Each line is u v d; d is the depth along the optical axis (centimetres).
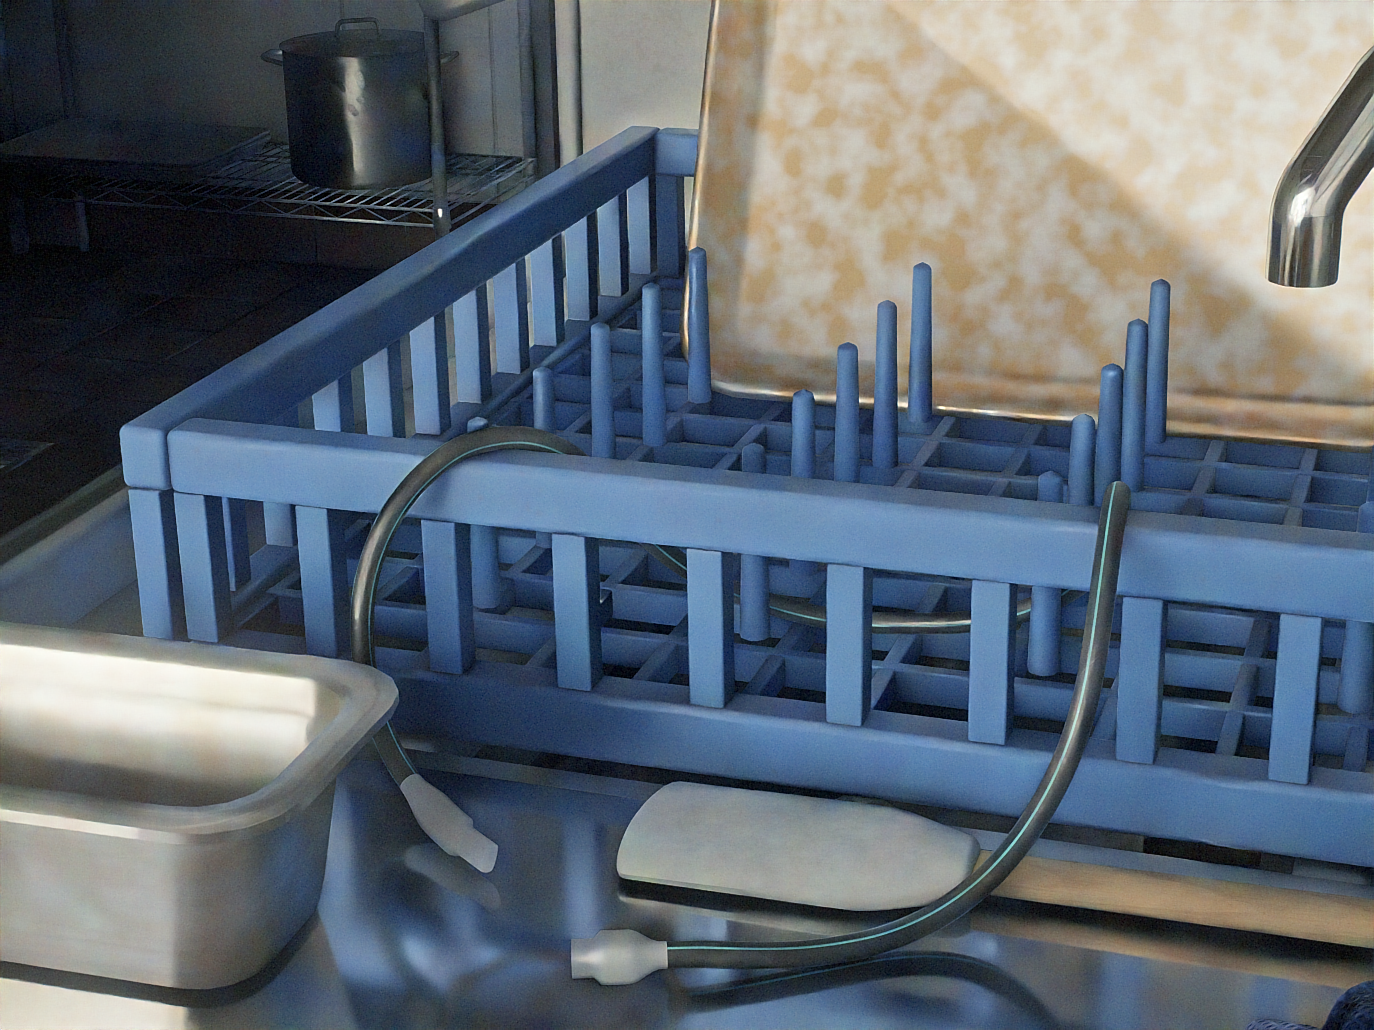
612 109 137.1
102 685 71.8
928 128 106.9
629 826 72.6
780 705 76.7
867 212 107.7
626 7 134.7
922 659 126.1
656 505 74.5
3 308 459.3
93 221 498.5
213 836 60.9
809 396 85.6
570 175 113.4
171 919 64.2
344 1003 65.2
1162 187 103.7
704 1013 64.5
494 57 457.1
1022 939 67.8
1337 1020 61.2
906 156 107.2
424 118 438.2
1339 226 72.9
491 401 106.2
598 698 77.7
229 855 63.3
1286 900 67.3
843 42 108.1
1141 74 104.1
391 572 89.8
